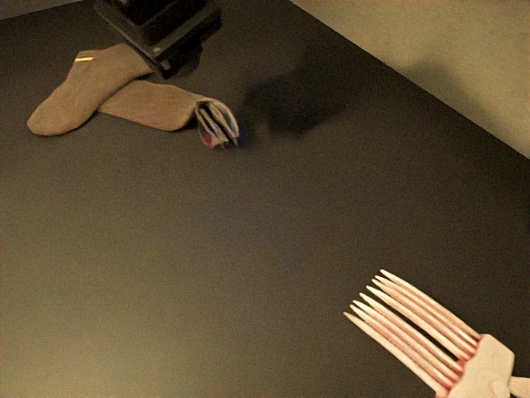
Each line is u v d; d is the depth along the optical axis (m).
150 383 0.286
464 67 0.603
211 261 0.352
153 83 0.539
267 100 0.511
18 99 0.517
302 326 0.312
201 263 0.351
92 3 0.708
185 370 0.291
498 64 0.554
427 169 0.426
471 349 0.285
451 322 0.306
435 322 0.299
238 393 0.281
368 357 0.296
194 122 0.482
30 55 0.591
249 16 0.669
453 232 0.371
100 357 0.298
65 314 0.321
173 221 0.382
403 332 0.295
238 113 0.493
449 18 0.589
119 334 0.310
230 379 0.287
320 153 0.444
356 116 0.487
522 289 0.332
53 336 0.309
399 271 0.344
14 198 0.404
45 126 0.468
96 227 0.379
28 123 0.475
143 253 0.359
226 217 0.385
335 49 0.594
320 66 0.563
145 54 0.301
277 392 0.281
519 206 0.391
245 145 0.454
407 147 0.449
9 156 0.445
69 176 0.424
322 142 0.456
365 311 0.320
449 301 0.325
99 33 0.634
